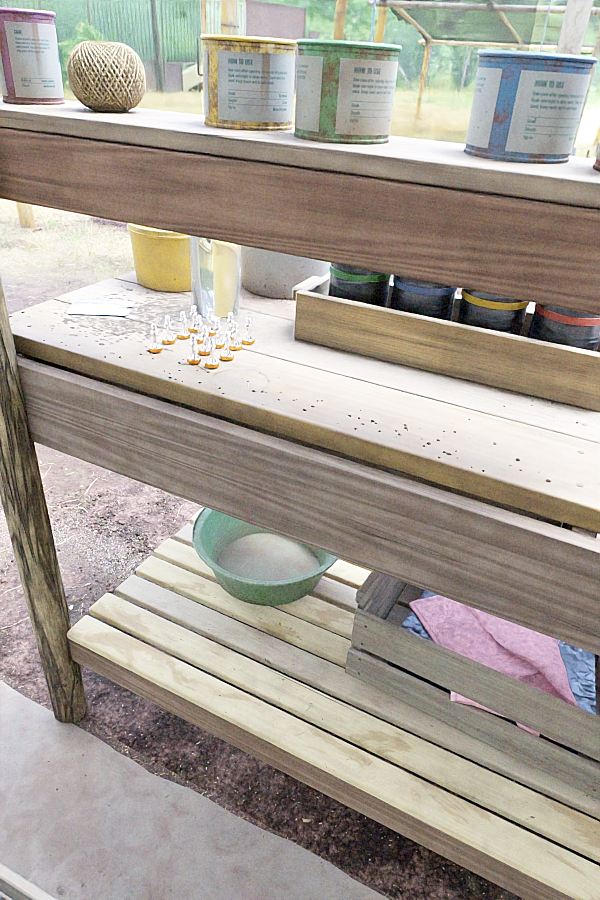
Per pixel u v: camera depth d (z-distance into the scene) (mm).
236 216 620
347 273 843
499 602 662
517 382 789
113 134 642
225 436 733
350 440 686
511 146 528
